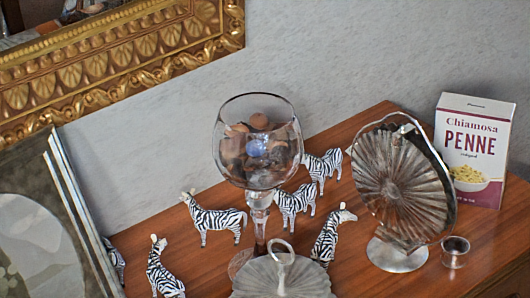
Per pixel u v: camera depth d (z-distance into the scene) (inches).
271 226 71.05
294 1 72.72
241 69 72.17
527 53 95.03
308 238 69.94
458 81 89.66
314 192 70.39
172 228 71.04
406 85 85.08
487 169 70.37
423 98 87.36
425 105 87.97
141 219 71.99
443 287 65.70
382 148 64.55
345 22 77.05
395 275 66.75
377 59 81.26
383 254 67.78
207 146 73.18
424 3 82.14
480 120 68.57
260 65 73.20
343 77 79.52
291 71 75.51
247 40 71.37
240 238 70.08
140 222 71.62
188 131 71.38
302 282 58.46
